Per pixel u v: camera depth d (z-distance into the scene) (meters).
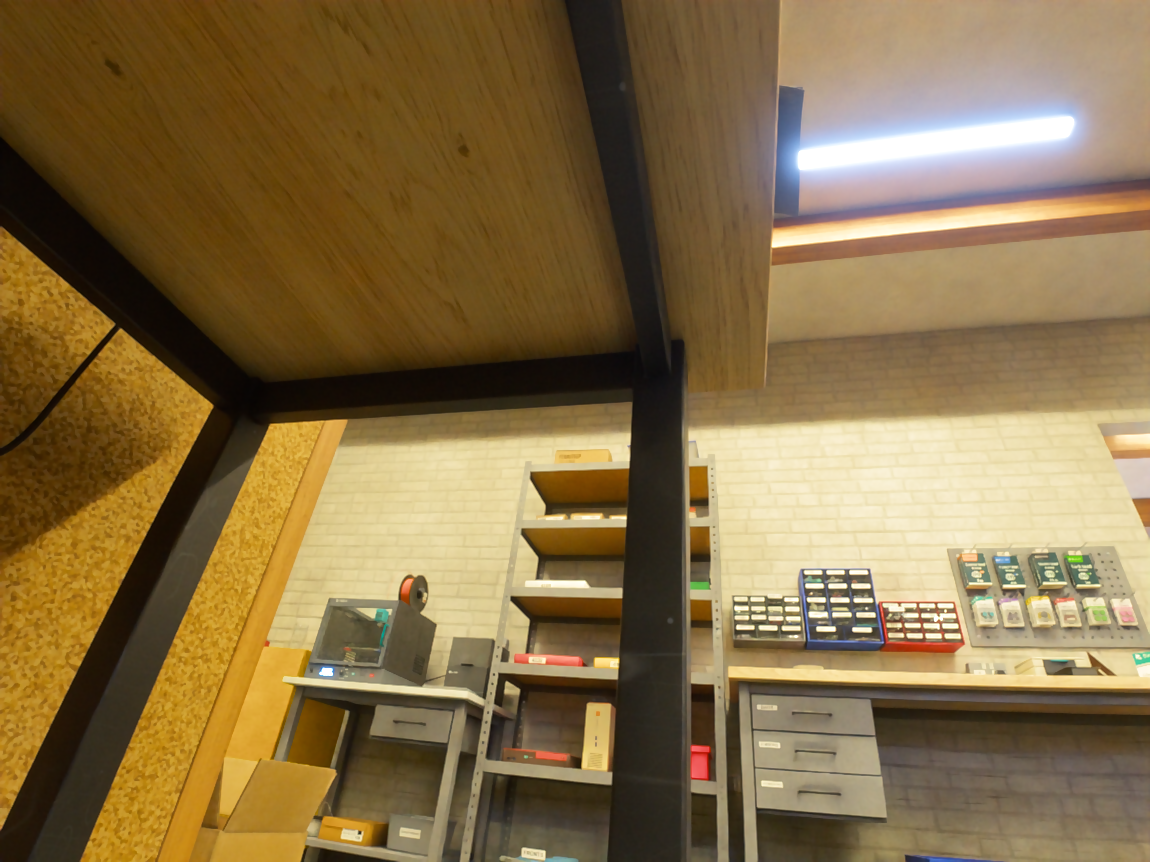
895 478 2.996
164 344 0.476
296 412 0.539
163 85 0.325
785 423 3.331
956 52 2.190
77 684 0.411
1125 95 2.231
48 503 0.476
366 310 0.471
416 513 3.581
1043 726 2.258
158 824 0.551
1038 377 3.116
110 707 0.405
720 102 0.307
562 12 0.278
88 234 0.416
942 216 2.658
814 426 3.278
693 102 0.309
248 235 0.416
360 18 0.288
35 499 0.466
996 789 2.185
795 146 0.345
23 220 0.373
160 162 0.369
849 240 2.719
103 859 0.496
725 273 0.404
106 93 0.332
